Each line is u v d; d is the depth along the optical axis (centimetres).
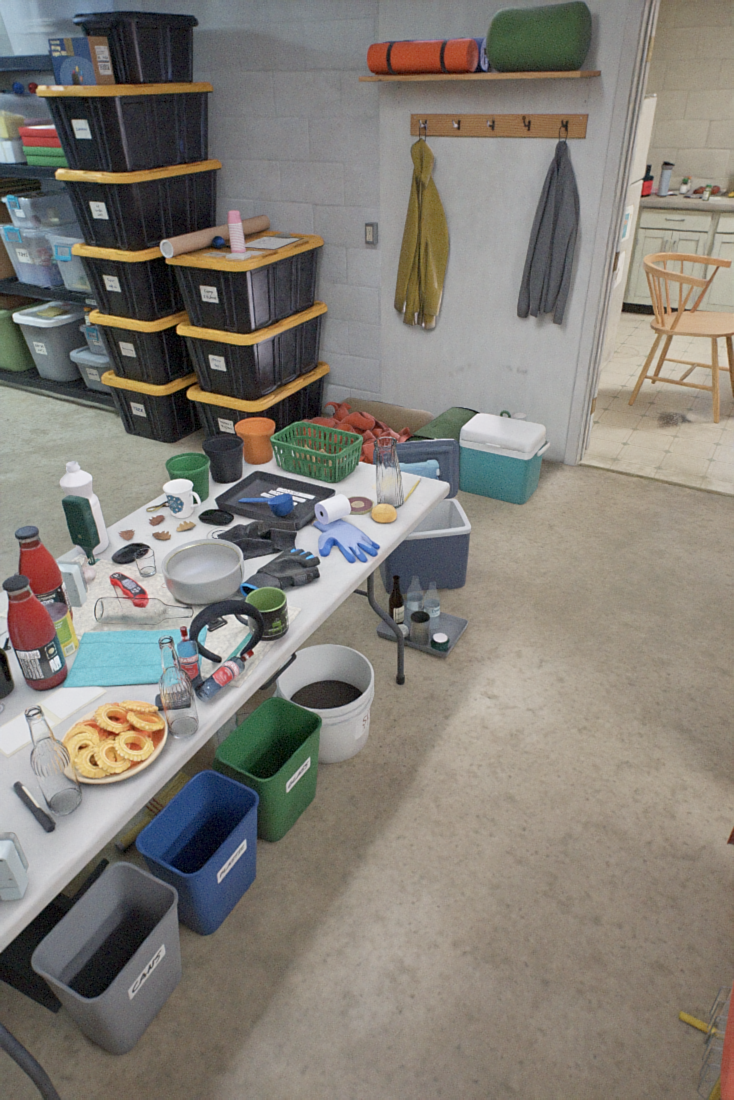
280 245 386.2
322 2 352.8
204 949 183.7
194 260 361.1
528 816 214.1
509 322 381.6
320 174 394.5
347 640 281.9
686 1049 163.3
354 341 433.4
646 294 625.1
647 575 313.8
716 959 179.3
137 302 391.7
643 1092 156.7
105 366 458.0
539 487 381.5
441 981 176.1
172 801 184.8
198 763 233.1
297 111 384.3
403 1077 159.7
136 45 344.2
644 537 339.1
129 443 437.9
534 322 375.0
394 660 271.8
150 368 411.6
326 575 189.5
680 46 582.4
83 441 441.6
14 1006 173.7
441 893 194.7
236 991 175.2
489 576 315.5
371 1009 171.2
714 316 453.8
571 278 355.9
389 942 184.1
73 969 164.6
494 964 179.2
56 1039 167.6
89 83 342.5
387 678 263.8
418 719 246.8
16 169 415.5
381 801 219.5
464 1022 168.5
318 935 186.0
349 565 193.1
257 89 389.7
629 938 183.9
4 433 453.8
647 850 204.2
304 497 224.0
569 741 237.5
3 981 178.4
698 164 612.6
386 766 230.5
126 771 135.9
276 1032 167.6
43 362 491.1
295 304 402.8
